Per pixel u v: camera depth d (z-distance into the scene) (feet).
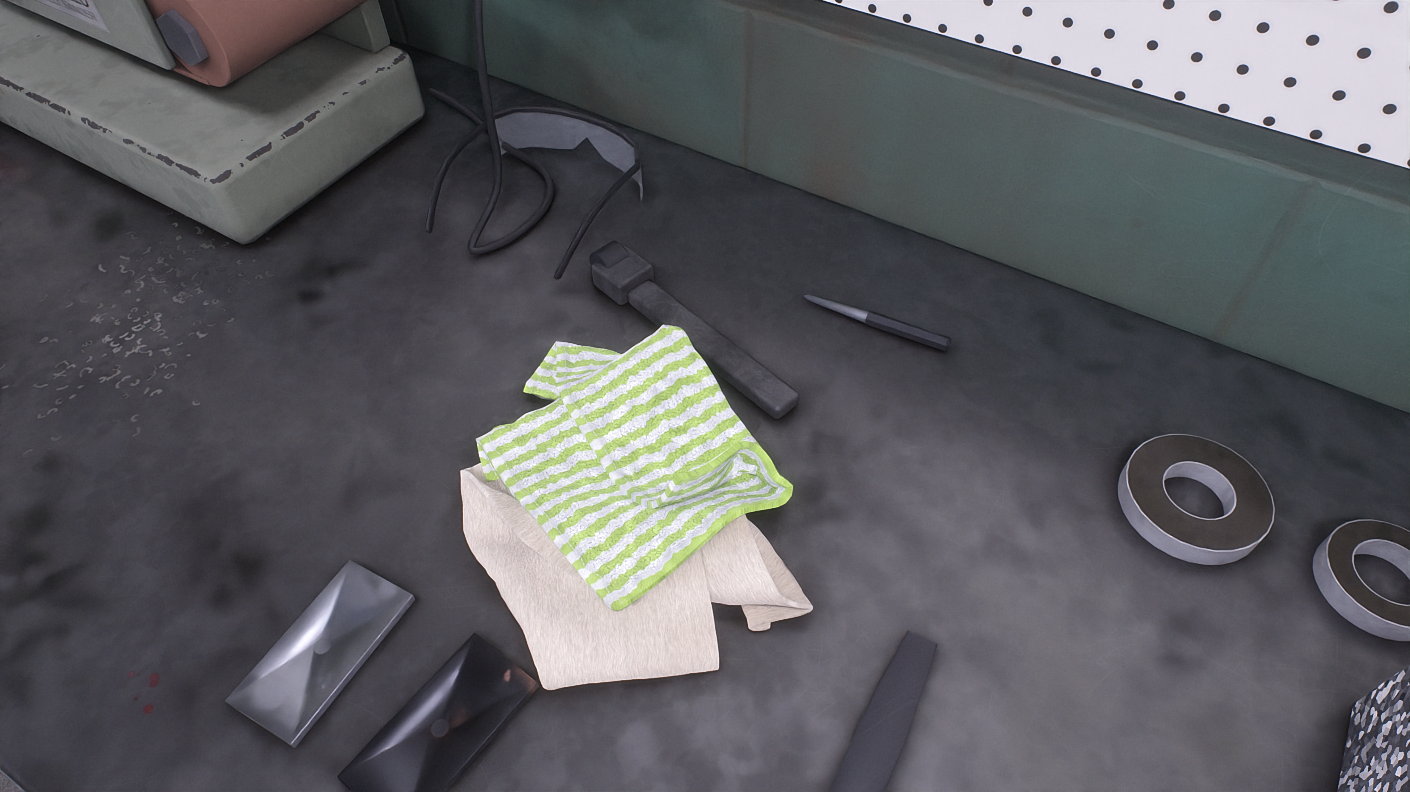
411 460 2.025
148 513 1.947
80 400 2.144
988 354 2.200
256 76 2.581
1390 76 1.605
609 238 2.478
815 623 1.772
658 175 2.647
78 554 1.887
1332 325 2.056
